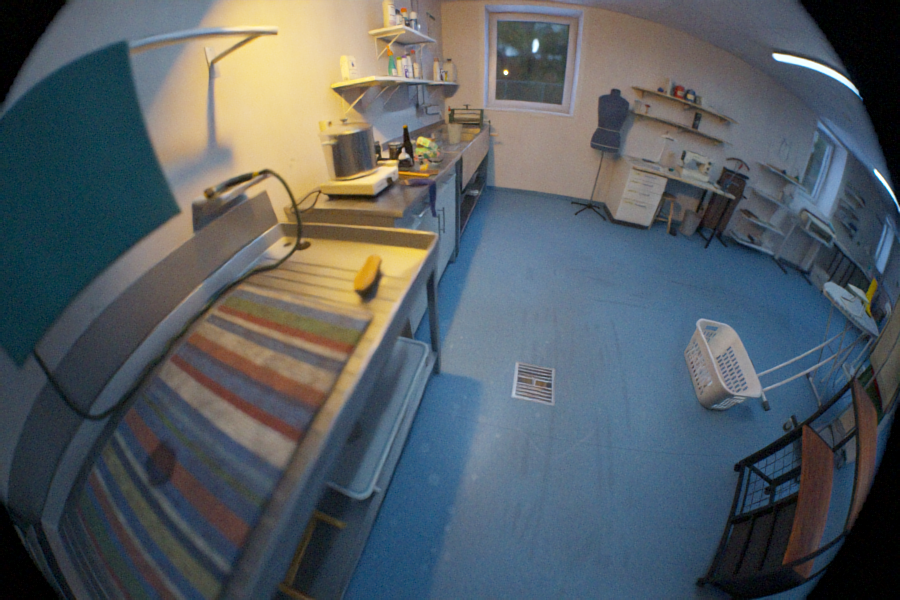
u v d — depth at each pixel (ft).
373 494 2.659
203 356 1.947
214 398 1.647
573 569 2.278
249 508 1.118
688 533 2.146
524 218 9.133
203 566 0.799
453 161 4.750
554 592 2.101
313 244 3.307
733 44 2.914
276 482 1.254
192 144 1.953
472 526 2.884
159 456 1.244
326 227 3.209
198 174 2.142
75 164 0.587
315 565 2.020
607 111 6.622
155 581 0.597
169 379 1.749
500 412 4.100
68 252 0.684
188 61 1.478
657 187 7.164
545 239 8.003
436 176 3.962
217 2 1.331
